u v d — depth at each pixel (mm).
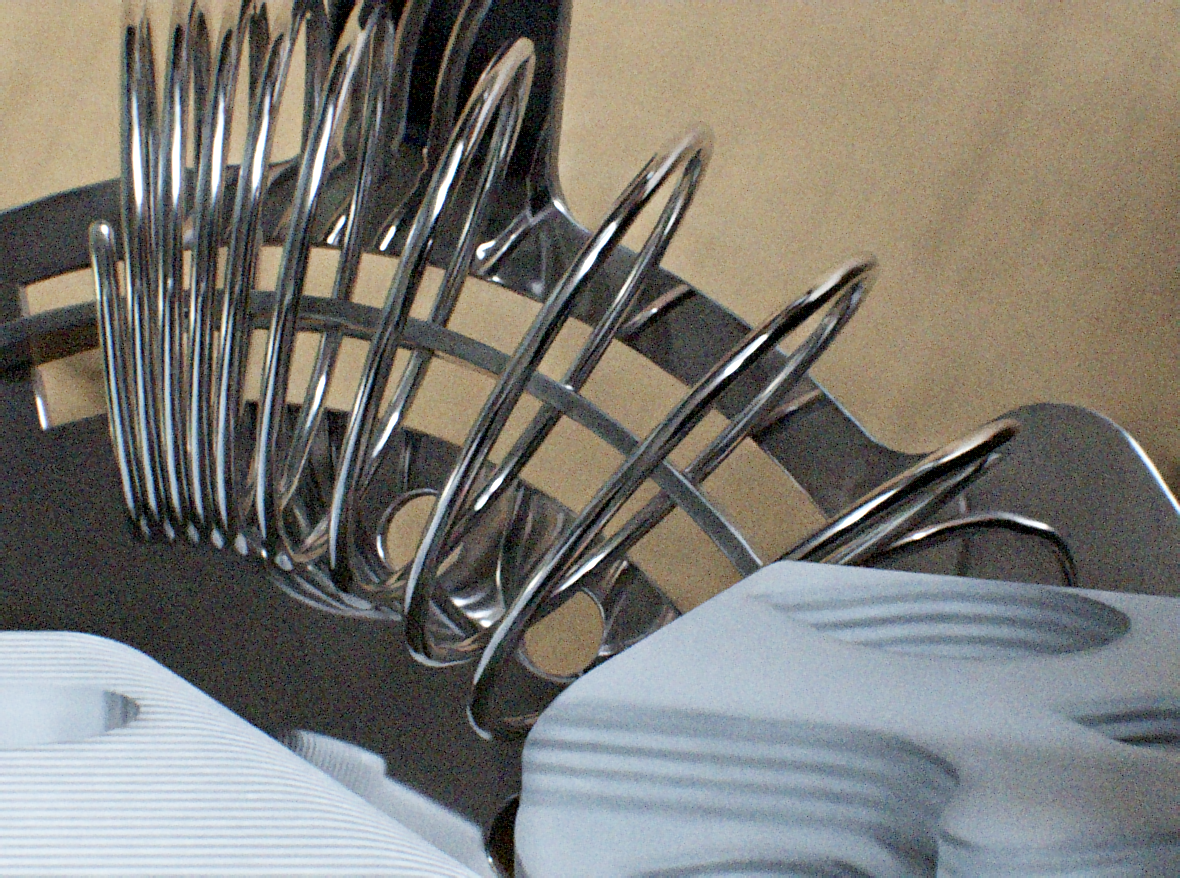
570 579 127
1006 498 125
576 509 149
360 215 134
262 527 117
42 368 154
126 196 115
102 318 116
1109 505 124
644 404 149
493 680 110
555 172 133
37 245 141
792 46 149
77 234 141
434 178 111
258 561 135
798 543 104
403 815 130
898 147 148
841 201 148
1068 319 146
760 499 147
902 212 147
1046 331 146
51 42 156
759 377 129
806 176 148
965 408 146
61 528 138
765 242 148
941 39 148
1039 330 146
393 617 132
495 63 115
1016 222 146
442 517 109
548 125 132
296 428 133
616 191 150
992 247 147
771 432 128
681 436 106
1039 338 146
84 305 136
